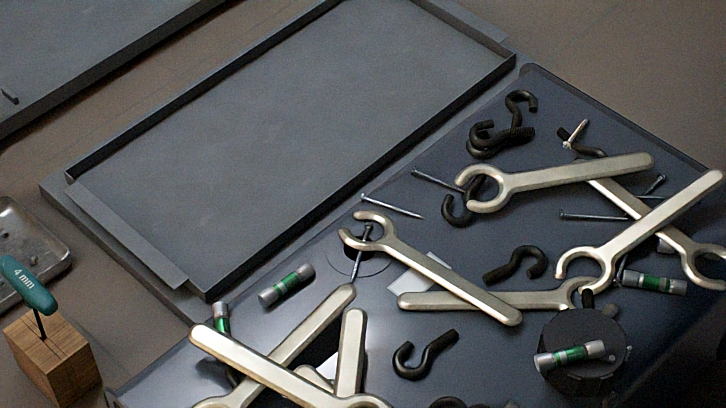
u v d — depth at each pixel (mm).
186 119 1374
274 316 926
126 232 1233
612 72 1462
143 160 1330
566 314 881
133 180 1310
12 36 1490
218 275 1220
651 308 932
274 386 856
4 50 1472
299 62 1440
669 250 959
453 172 1029
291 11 1543
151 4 1532
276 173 1316
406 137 1329
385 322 922
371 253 1096
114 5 1531
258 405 872
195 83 1419
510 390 880
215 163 1327
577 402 880
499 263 961
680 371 1033
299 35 1474
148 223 1267
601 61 1475
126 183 1307
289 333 915
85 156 1337
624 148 1048
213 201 1288
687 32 1512
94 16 1516
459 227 987
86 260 1264
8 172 1351
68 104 1426
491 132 1062
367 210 994
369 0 1520
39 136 1390
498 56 1447
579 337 864
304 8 1547
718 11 1540
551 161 1038
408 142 1340
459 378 887
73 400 1144
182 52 1489
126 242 1224
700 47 1493
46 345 1105
